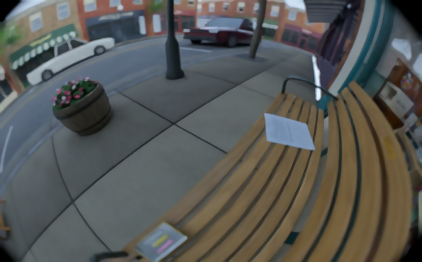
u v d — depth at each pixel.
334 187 0.283
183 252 0.258
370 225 0.076
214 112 1.327
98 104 0.954
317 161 0.496
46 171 0.702
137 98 1.482
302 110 0.758
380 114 0.212
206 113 1.311
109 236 0.499
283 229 0.309
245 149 0.517
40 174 0.657
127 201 0.701
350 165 0.270
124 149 0.980
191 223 0.326
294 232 0.406
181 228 0.313
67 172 0.757
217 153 1.002
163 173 0.869
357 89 0.410
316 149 0.544
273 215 0.349
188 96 1.514
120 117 1.240
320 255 0.115
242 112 1.350
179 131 1.137
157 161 0.930
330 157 0.402
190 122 1.216
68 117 0.755
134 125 1.166
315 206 0.288
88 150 0.938
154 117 1.247
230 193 0.400
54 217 0.443
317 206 0.280
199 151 1.008
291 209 0.360
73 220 0.497
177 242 0.275
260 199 0.390
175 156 0.968
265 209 0.364
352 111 0.402
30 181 0.557
